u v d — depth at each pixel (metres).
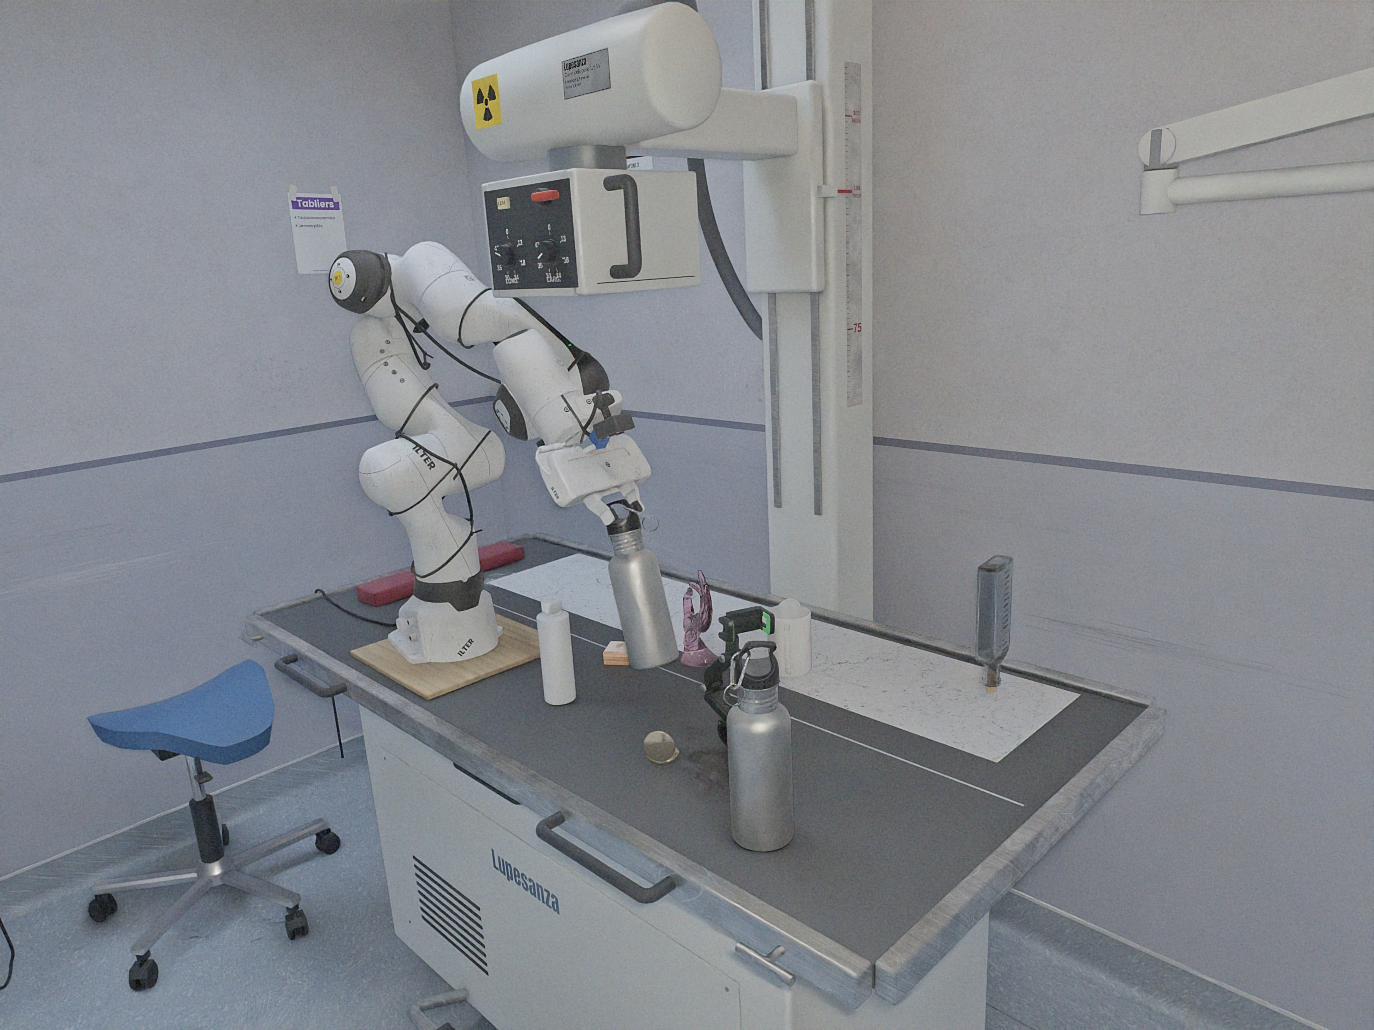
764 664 1.066
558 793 1.218
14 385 2.170
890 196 1.890
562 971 1.550
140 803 2.501
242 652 2.629
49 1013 2.003
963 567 1.962
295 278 2.576
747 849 1.094
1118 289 1.622
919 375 1.934
